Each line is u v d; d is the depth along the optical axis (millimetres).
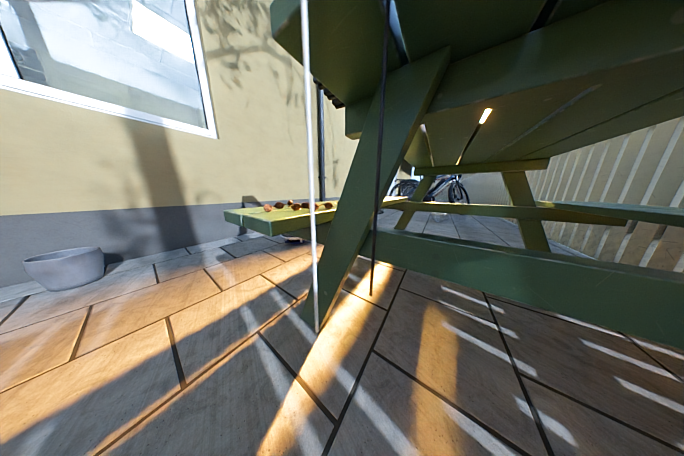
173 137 1092
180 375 381
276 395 344
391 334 491
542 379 376
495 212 983
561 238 1223
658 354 435
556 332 502
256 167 1602
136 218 1003
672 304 156
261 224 295
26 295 662
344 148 2928
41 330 497
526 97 201
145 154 1000
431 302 633
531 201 910
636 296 167
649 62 146
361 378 375
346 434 289
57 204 790
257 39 1455
